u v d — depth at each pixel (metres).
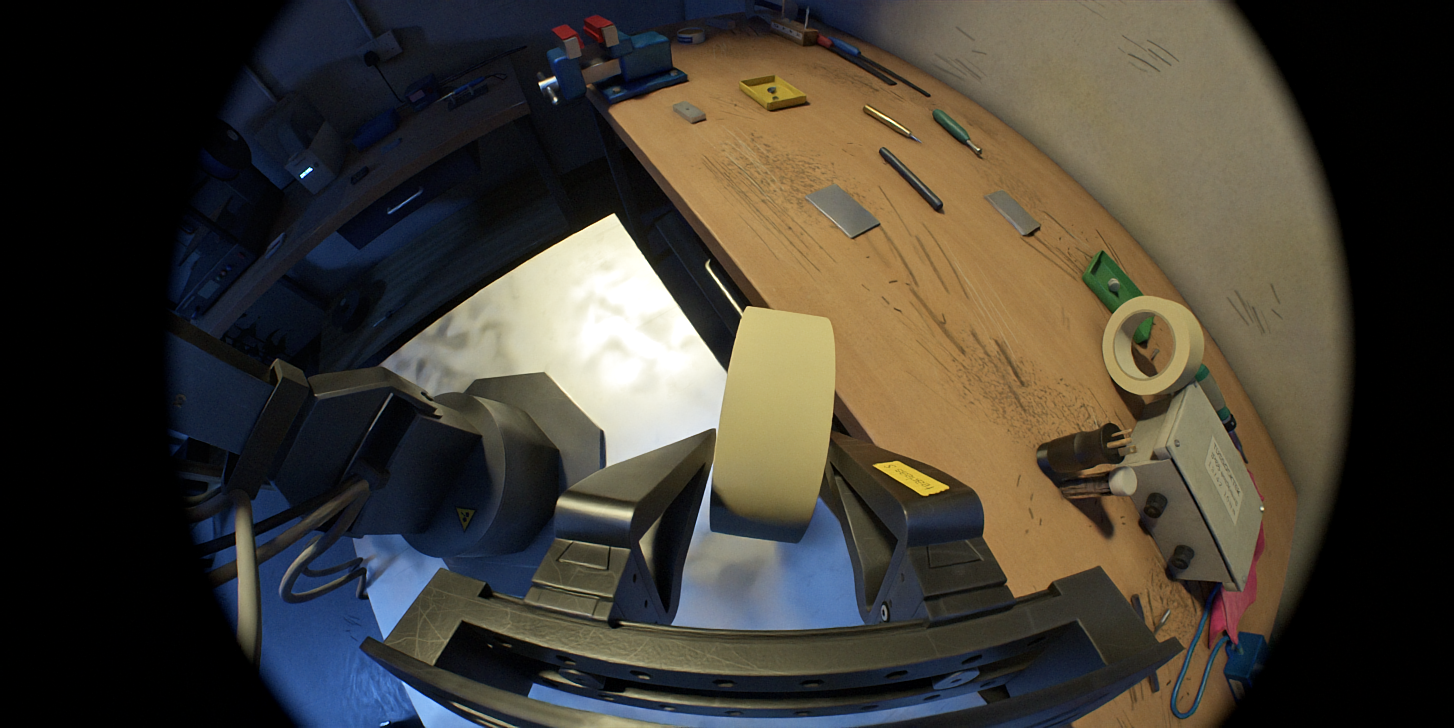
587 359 0.309
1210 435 0.199
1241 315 0.291
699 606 0.230
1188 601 0.192
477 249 1.177
